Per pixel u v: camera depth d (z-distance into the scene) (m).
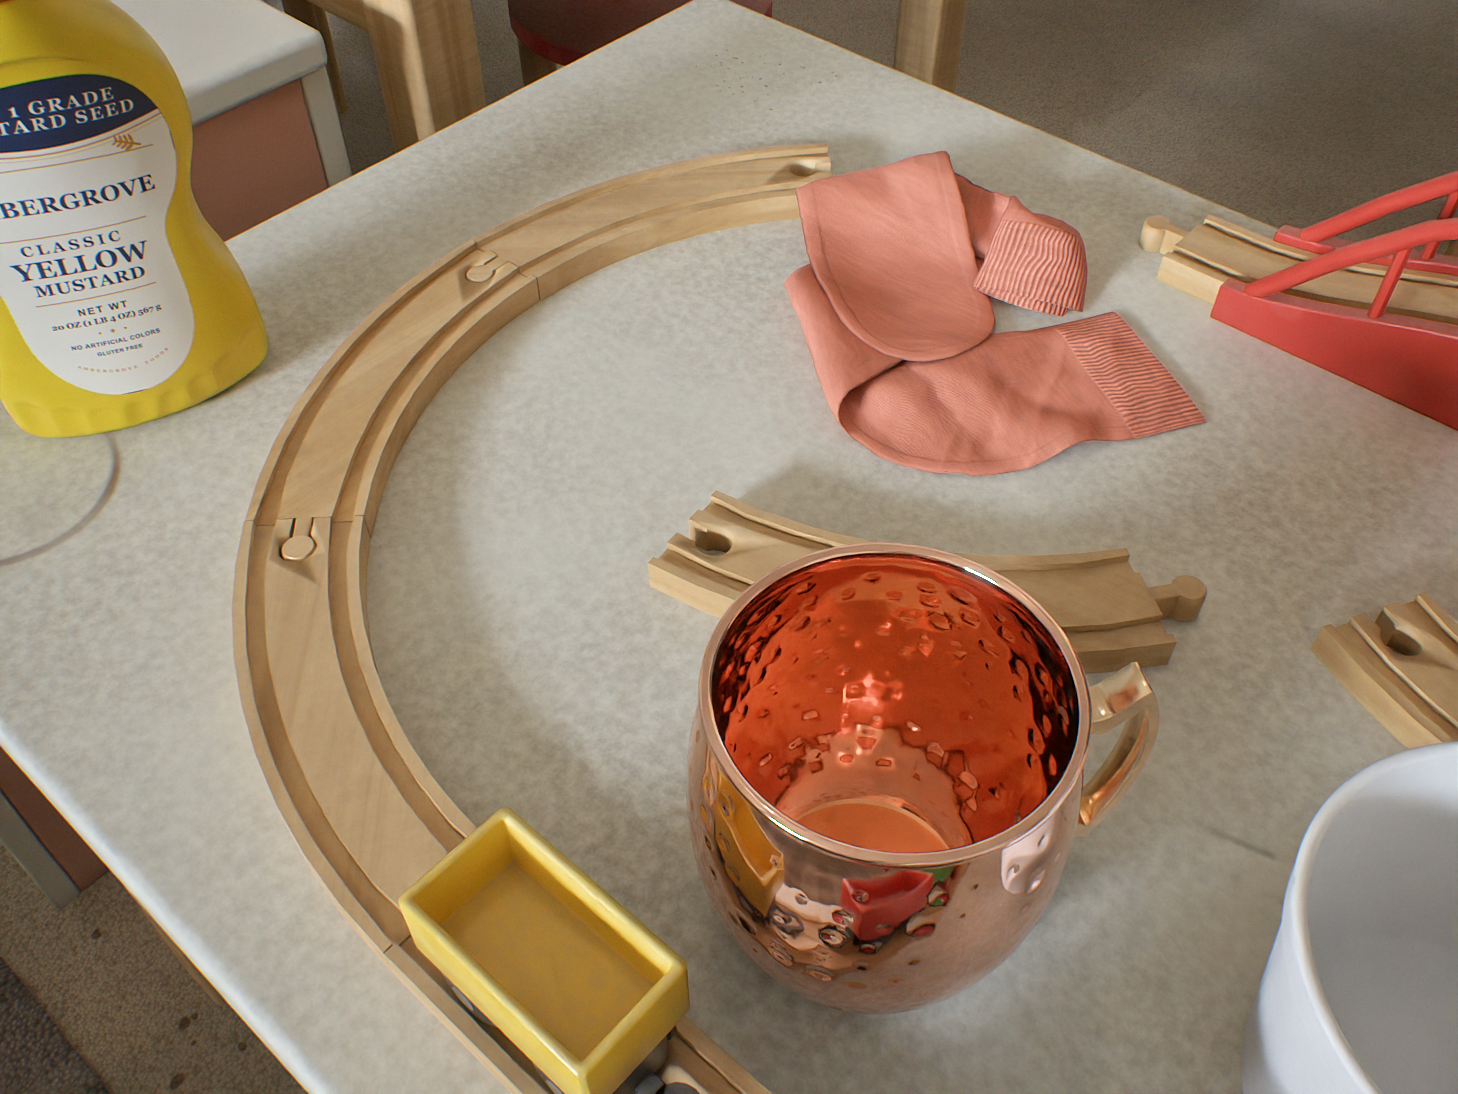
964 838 0.370
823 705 0.369
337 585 0.428
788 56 0.679
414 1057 0.334
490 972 0.311
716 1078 0.322
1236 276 0.537
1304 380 0.509
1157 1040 0.337
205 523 0.458
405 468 0.476
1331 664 0.414
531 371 0.512
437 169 0.608
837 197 0.561
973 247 0.555
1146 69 1.504
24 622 0.429
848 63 0.674
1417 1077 0.326
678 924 0.358
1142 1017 0.341
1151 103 1.454
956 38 1.090
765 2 1.064
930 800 0.377
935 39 1.070
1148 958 0.352
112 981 0.779
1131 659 0.412
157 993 0.774
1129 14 1.593
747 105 0.646
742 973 0.349
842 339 0.507
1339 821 0.296
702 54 0.680
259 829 0.378
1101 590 0.422
